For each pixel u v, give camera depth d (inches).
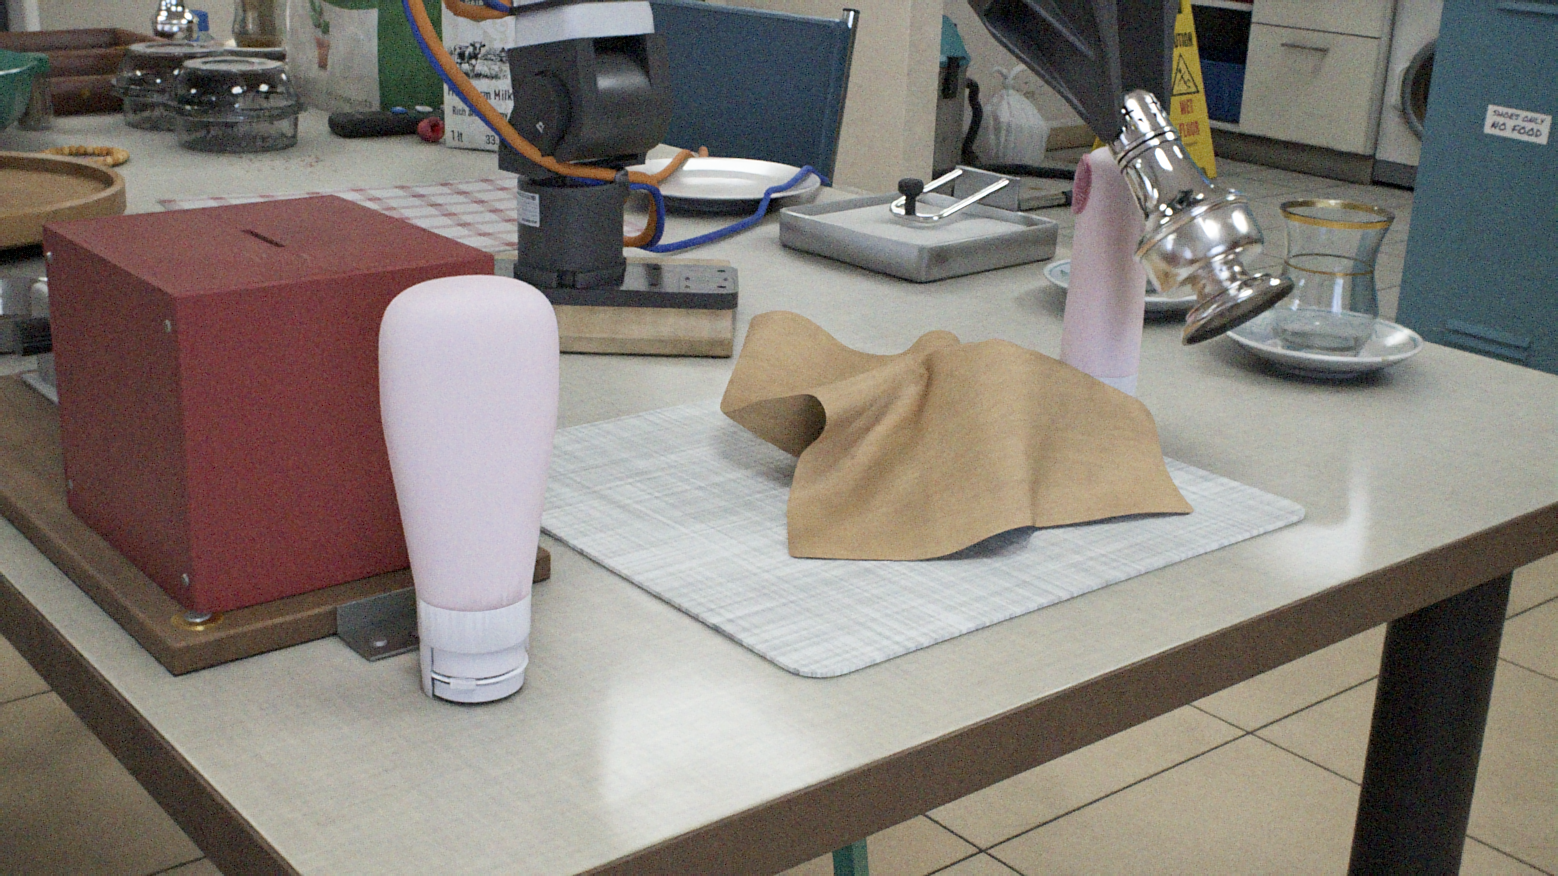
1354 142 227.26
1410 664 39.00
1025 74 239.49
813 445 29.87
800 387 33.36
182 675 24.14
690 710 23.72
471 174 58.60
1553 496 32.90
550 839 20.59
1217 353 41.31
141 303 24.24
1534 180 115.83
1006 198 50.92
